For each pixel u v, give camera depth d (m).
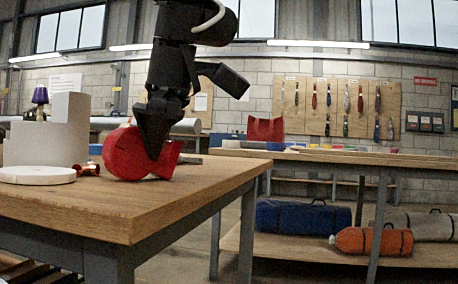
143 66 6.057
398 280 1.974
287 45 5.236
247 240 1.067
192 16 0.394
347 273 2.142
